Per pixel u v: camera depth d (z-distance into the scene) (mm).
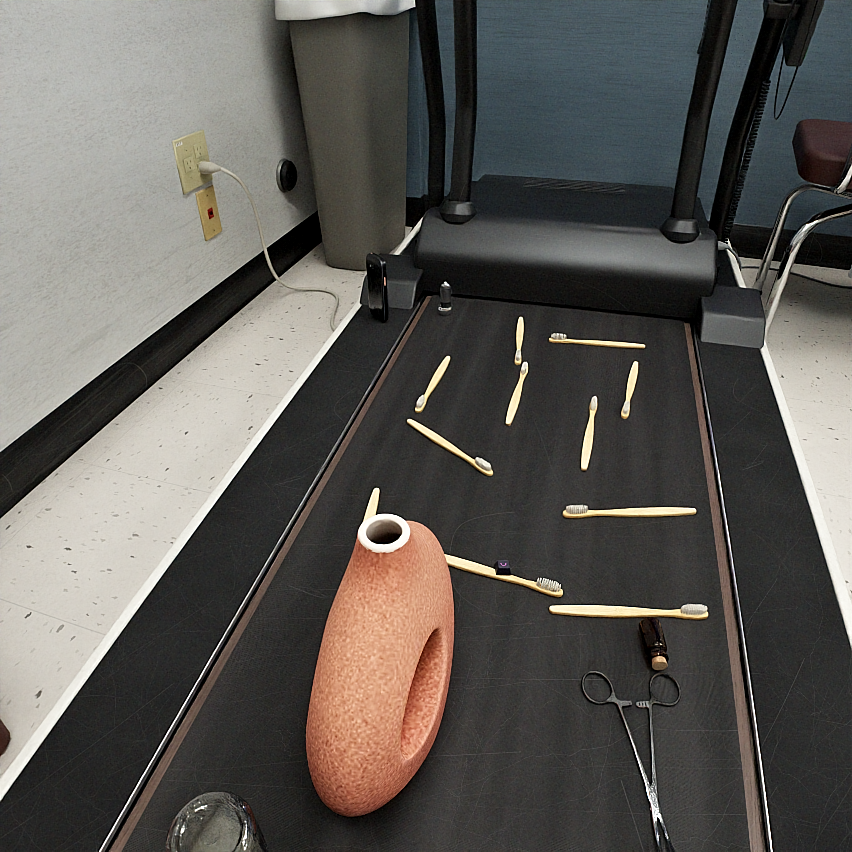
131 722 602
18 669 842
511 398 1043
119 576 974
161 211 1349
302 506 852
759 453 913
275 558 814
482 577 748
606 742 586
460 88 1239
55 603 932
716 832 520
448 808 542
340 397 1044
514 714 611
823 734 579
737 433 952
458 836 524
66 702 619
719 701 615
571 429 974
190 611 708
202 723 607
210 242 1534
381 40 1596
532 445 944
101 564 993
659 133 1830
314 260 1962
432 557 529
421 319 1268
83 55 1078
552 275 1274
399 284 1306
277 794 553
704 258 1215
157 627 691
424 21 1372
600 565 759
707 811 534
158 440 1248
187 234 1446
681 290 1224
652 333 1211
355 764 440
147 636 681
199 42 1359
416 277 1313
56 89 1041
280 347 1534
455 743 589
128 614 705
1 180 977
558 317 1267
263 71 1611
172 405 1345
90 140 1131
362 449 942
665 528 805
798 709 601
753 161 1794
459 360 1140
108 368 1280
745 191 1847
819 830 512
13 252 1024
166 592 729
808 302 1696
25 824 525
